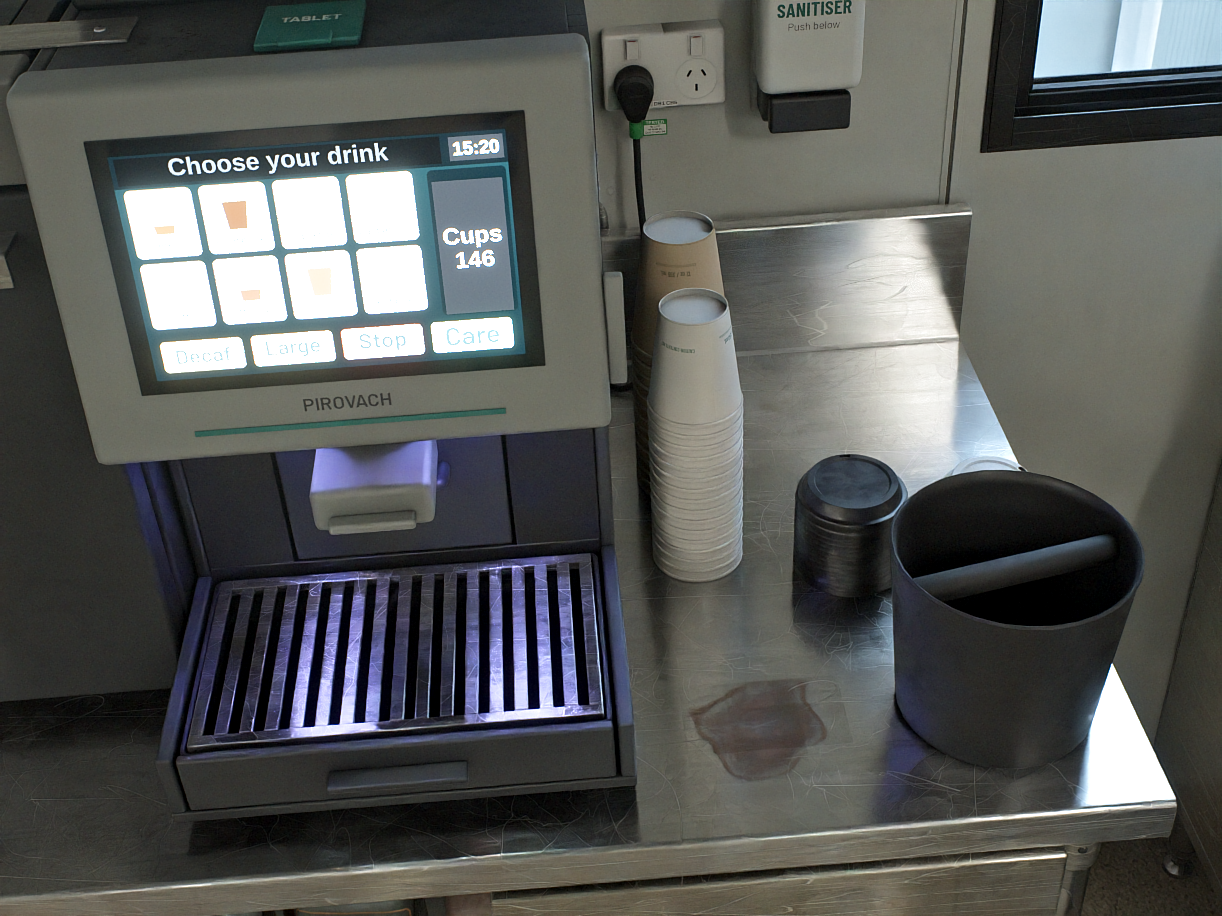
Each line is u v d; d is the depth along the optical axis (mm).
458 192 908
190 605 1226
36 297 996
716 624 1283
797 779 1143
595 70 1463
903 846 1117
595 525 1229
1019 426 1748
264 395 969
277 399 971
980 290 1637
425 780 1074
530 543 1236
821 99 1406
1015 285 1636
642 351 1336
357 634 1169
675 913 1140
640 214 1503
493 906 1123
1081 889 1215
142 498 1117
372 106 882
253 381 962
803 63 1382
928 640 1089
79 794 1166
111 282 926
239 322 941
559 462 1189
